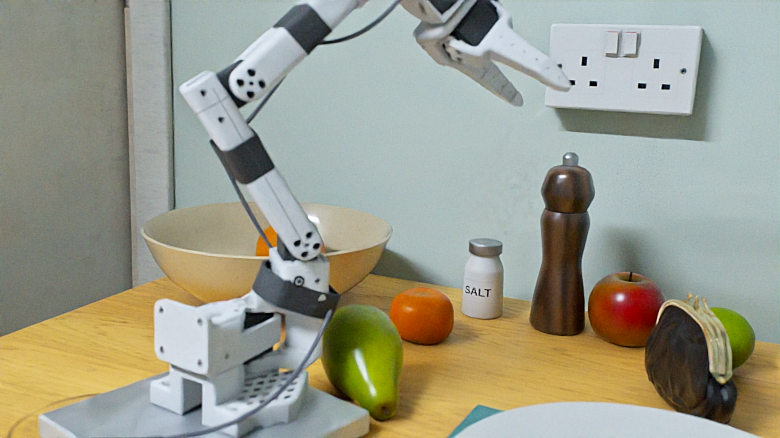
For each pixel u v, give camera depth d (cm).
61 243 104.0
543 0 85.5
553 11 85.3
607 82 80.9
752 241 81.0
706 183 81.8
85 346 71.4
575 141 86.6
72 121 103.0
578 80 82.0
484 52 54.9
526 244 90.9
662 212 84.1
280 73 51.6
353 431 55.5
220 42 103.7
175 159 110.0
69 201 104.2
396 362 61.0
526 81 87.7
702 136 81.2
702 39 79.7
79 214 106.0
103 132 107.7
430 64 92.1
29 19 95.7
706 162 81.5
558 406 56.7
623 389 66.6
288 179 102.9
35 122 98.2
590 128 85.7
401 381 66.2
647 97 79.6
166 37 105.8
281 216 53.6
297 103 100.4
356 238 90.2
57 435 53.1
